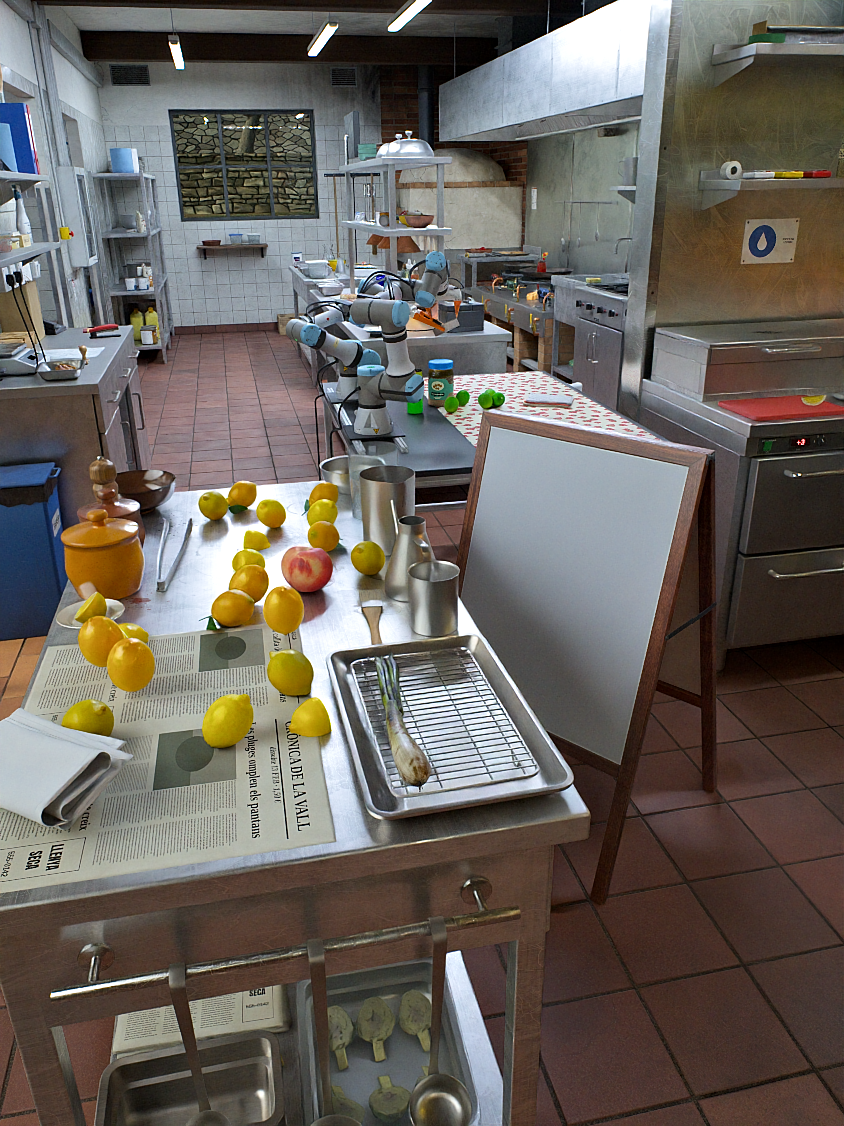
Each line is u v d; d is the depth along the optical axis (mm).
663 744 2626
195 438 5997
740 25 2790
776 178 2805
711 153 2928
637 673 1946
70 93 7359
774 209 3049
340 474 2023
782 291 3174
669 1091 1620
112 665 1217
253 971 1031
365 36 8870
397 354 2654
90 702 1122
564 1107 1595
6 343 3742
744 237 3062
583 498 2014
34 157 4107
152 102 9456
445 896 1050
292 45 8762
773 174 2741
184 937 989
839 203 3091
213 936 998
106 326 4290
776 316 3207
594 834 2266
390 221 4233
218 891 937
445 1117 1137
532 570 2120
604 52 5089
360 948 1053
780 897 2057
